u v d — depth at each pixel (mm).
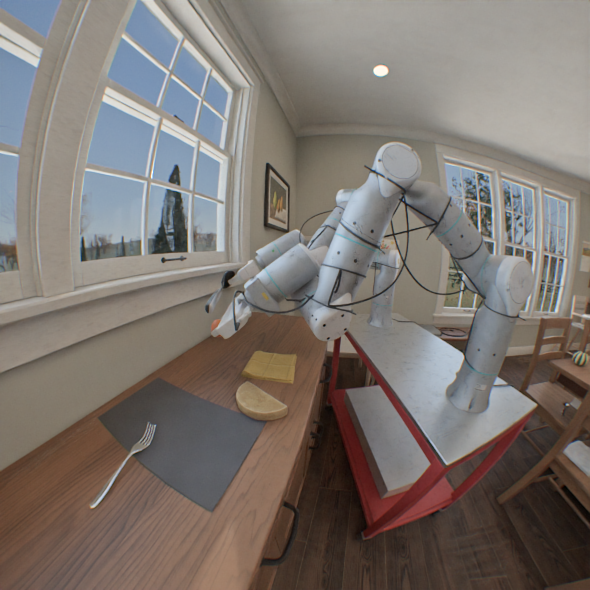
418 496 244
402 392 476
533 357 583
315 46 643
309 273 488
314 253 638
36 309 153
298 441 306
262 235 1283
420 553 253
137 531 83
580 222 844
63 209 198
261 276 489
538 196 1108
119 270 422
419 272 1840
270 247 726
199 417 340
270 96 1066
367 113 1381
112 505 99
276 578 240
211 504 156
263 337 789
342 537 406
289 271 475
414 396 448
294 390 468
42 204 151
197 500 157
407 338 839
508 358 1534
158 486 160
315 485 726
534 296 1360
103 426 227
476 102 706
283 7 363
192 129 573
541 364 1152
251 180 1042
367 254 384
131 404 319
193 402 383
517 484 276
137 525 90
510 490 288
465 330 1663
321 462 888
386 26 405
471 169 1459
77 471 114
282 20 445
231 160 899
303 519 518
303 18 431
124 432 236
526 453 441
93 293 282
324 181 1918
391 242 1862
